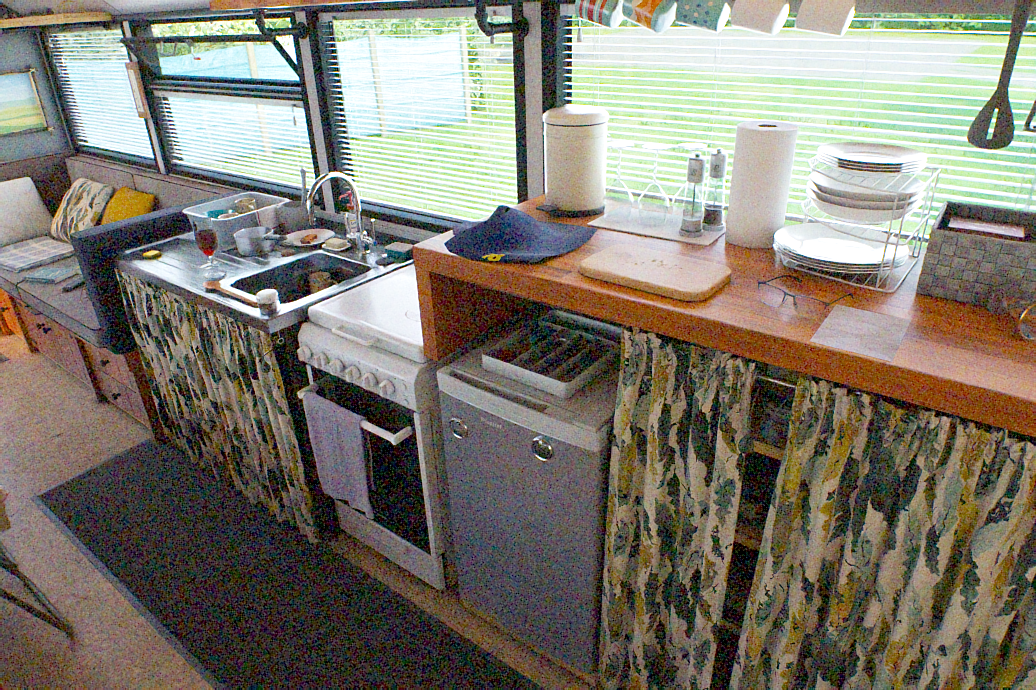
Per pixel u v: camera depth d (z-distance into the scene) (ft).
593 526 5.070
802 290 4.192
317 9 7.520
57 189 13.188
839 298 3.829
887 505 3.657
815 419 3.707
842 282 4.291
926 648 3.860
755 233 4.856
